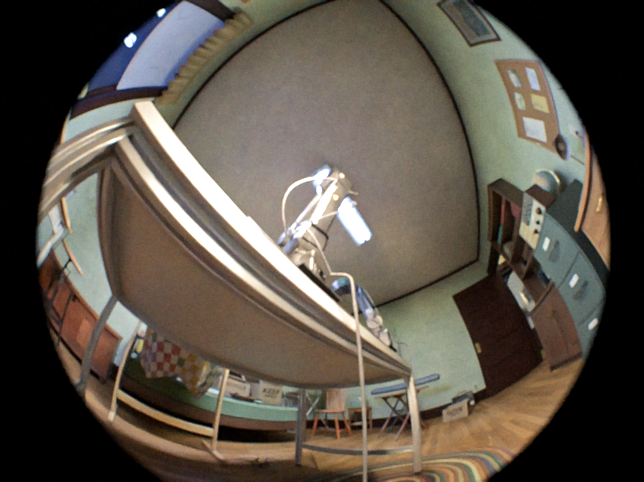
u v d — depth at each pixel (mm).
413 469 252
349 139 1649
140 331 963
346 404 2325
